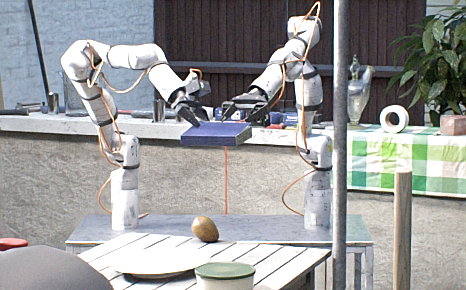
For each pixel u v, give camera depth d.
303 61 3.497
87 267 2.279
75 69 3.572
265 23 9.143
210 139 3.182
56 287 2.151
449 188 4.260
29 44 7.704
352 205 4.459
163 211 4.784
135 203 3.899
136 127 4.744
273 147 4.556
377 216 4.426
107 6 8.710
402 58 8.750
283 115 4.608
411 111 8.775
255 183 4.607
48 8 7.914
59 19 8.055
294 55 3.484
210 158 4.669
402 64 8.756
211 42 9.348
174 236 3.637
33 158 4.996
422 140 4.280
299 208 4.546
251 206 4.625
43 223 5.018
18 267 2.174
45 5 7.872
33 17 7.636
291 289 3.260
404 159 4.316
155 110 4.740
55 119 4.892
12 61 7.517
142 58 3.352
